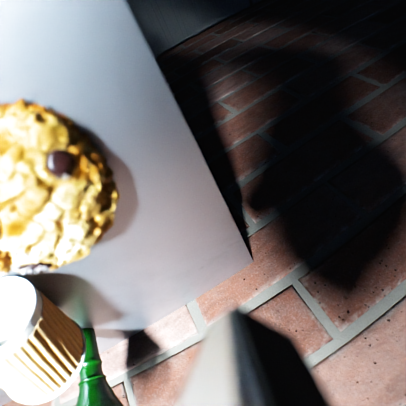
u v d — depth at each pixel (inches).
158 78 3.62
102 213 3.85
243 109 17.23
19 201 2.73
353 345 7.13
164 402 8.09
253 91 18.06
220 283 10.33
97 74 3.18
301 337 7.88
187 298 9.70
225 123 16.84
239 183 13.30
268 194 12.06
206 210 6.37
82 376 6.60
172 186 5.29
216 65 23.34
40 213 3.02
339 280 8.50
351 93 14.12
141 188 4.94
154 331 9.97
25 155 2.61
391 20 17.78
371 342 6.96
